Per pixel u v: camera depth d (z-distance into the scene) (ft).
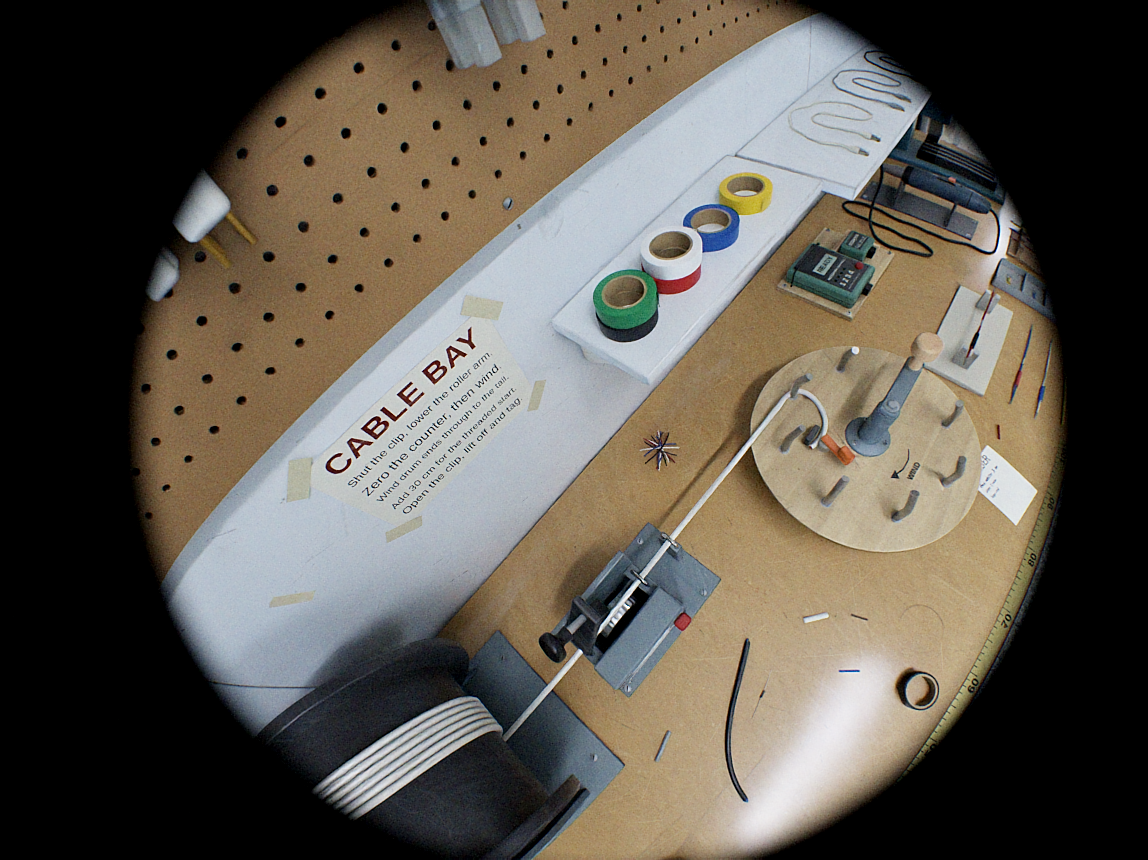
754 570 1.811
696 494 2.034
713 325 2.498
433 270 0.919
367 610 1.493
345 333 0.840
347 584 1.341
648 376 1.213
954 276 2.283
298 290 0.733
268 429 0.810
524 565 2.055
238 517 0.921
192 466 0.713
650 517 2.030
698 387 2.317
